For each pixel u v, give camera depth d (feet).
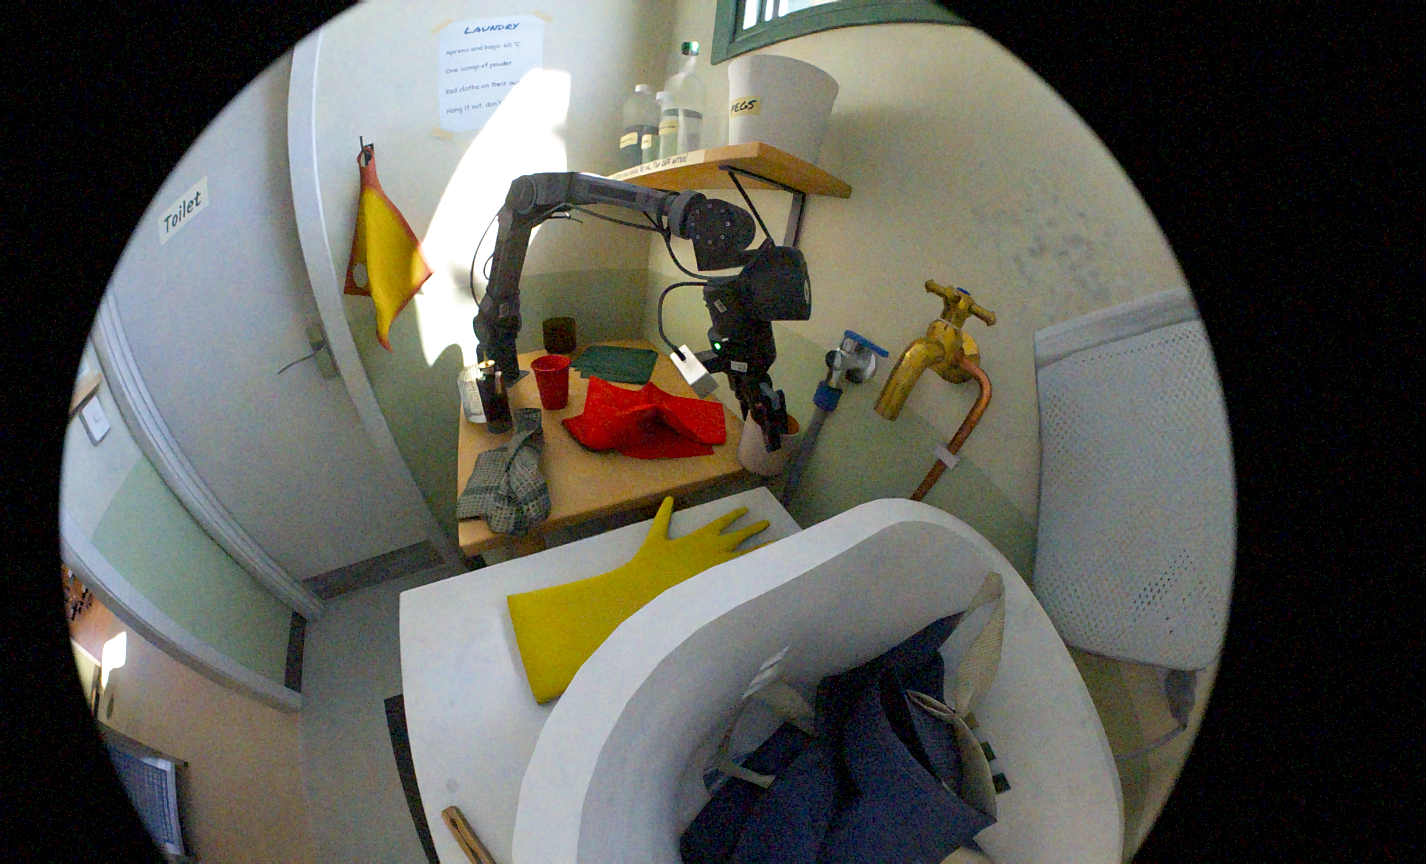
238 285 0.775
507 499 1.239
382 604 3.578
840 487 1.346
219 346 0.922
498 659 0.885
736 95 0.496
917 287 0.707
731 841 0.478
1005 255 0.381
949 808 0.229
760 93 0.445
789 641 0.558
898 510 0.491
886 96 0.315
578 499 1.338
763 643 0.487
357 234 1.107
